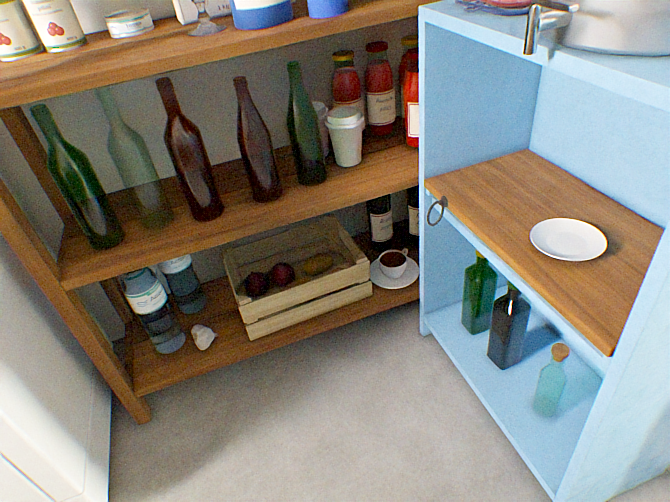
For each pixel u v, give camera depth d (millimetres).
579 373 1084
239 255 1364
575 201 878
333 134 1093
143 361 1225
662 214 790
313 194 1061
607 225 813
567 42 544
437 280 1220
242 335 1254
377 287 1335
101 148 1139
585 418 998
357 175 1103
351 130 1076
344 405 1199
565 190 910
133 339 1292
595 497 908
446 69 880
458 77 898
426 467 1050
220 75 1135
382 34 1211
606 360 642
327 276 1204
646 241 769
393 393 1209
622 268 728
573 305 682
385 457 1080
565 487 840
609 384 643
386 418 1156
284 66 1174
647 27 481
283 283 1355
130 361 1264
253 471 1092
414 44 1115
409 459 1069
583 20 517
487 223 858
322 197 1046
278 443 1139
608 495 932
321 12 825
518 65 928
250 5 798
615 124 824
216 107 1175
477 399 1166
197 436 1181
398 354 1304
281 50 1149
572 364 1105
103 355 1054
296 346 1371
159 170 1218
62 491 915
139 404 1181
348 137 1086
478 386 1090
